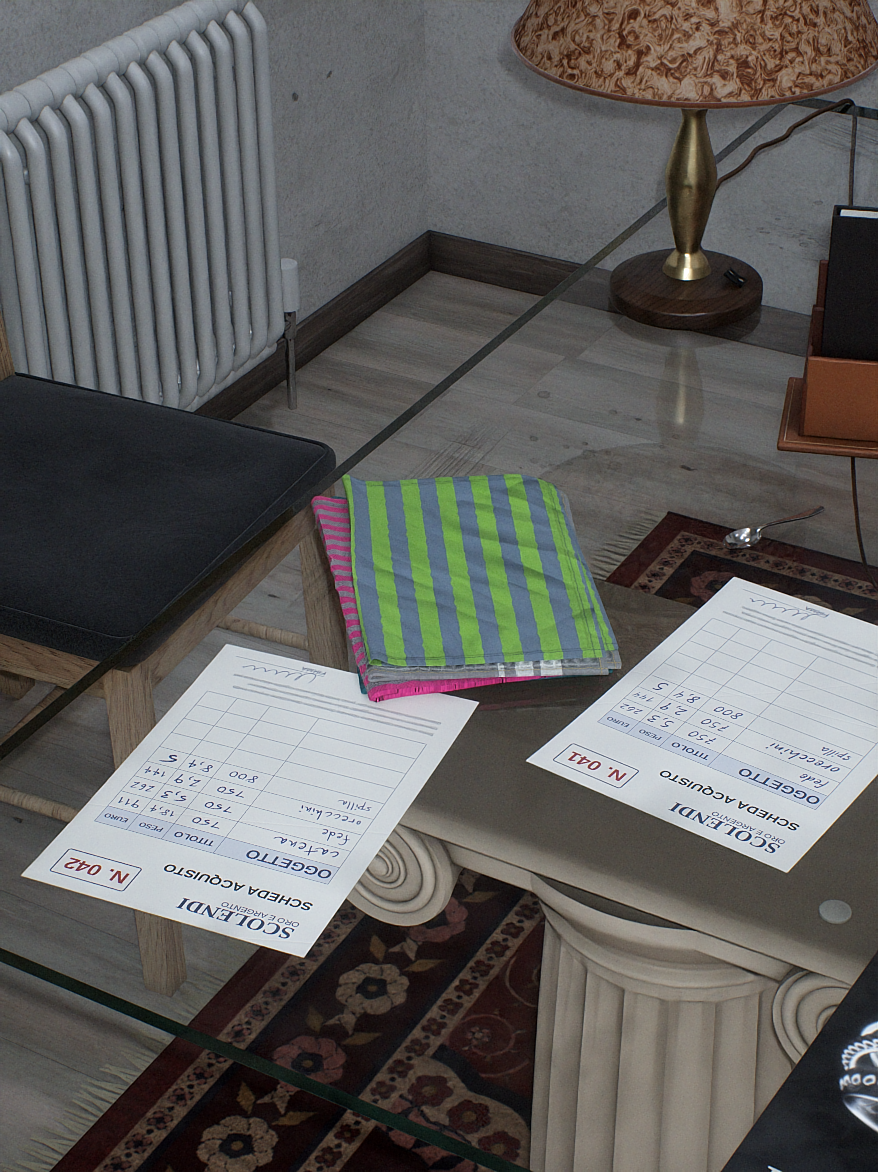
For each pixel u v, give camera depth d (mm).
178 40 3077
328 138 3679
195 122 3116
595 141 3795
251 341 3433
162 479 2502
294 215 3650
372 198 3856
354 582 1776
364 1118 2344
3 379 2719
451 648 1698
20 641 2345
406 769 1606
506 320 3913
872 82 3493
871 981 1407
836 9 1994
